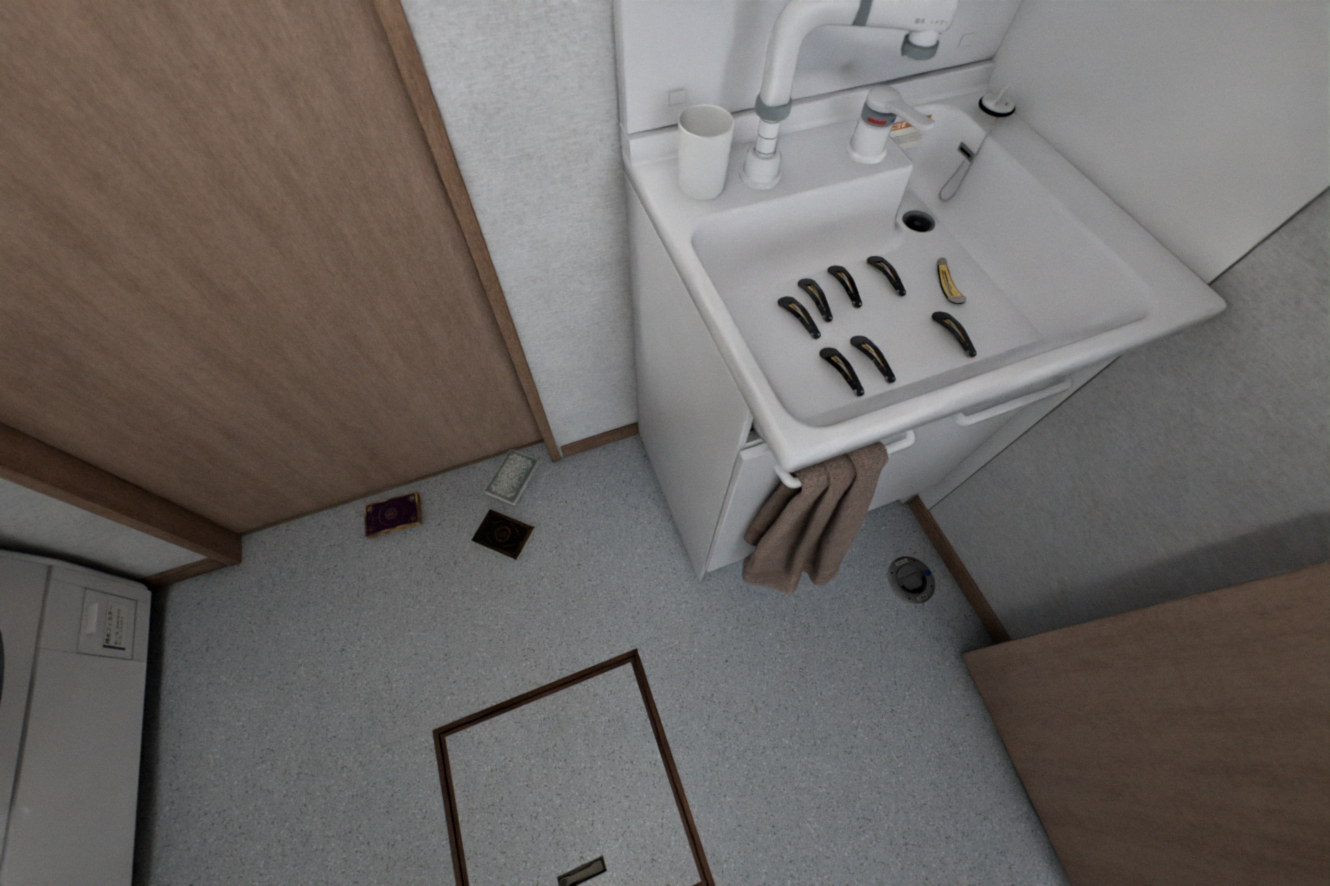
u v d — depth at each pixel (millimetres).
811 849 1058
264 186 700
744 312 775
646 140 720
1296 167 559
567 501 1392
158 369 867
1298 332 599
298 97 634
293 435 1106
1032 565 1075
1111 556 903
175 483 1098
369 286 880
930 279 814
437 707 1160
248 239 749
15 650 907
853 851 1058
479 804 1081
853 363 736
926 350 750
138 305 770
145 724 1132
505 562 1313
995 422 978
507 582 1290
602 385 1243
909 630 1259
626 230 892
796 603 1283
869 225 809
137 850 1032
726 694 1185
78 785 928
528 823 1068
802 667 1215
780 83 615
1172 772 776
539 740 1136
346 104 657
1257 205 596
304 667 1191
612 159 775
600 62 661
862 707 1180
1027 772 1087
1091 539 929
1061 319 754
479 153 699
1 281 682
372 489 1375
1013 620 1176
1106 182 733
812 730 1156
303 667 1191
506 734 1140
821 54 717
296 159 688
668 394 973
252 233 744
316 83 629
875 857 1054
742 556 1153
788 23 564
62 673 961
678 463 1084
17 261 670
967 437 996
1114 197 729
